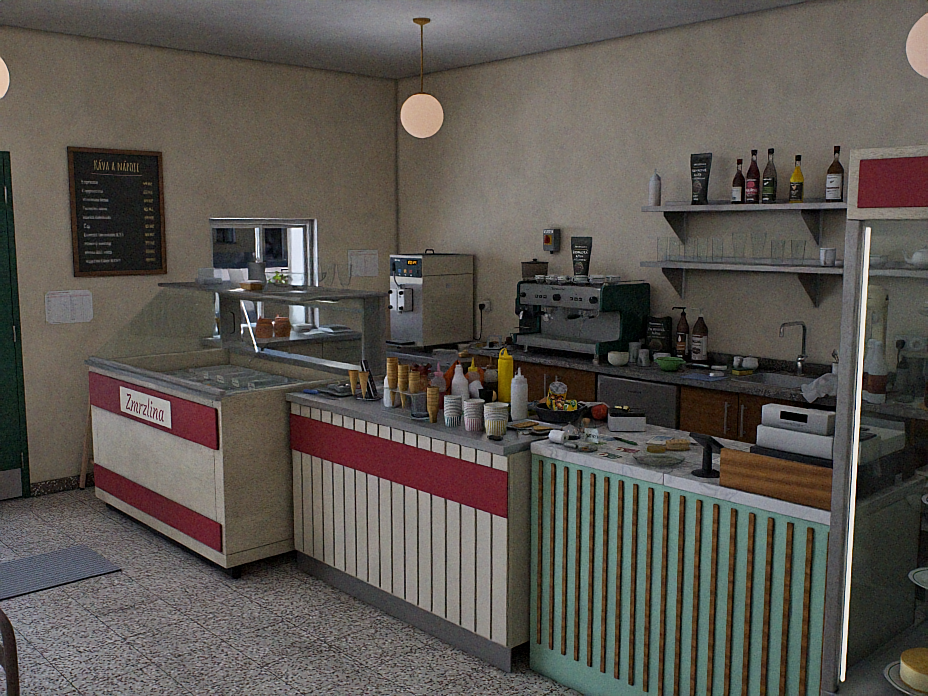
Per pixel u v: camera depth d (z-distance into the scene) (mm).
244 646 3772
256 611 4116
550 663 3494
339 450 4226
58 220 5814
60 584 4412
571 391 5605
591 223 6141
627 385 5272
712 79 5384
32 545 4972
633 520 3133
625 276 5972
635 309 5670
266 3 4962
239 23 5446
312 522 4468
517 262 6675
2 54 5506
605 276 6093
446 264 6750
